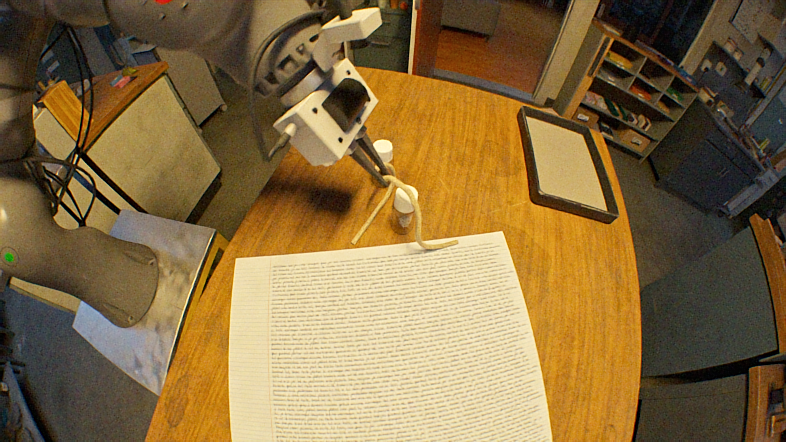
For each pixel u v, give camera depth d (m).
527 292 0.364
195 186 1.339
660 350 0.741
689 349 0.560
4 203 0.134
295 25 0.176
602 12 1.168
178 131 1.102
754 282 0.304
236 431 0.257
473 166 0.499
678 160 1.279
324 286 0.377
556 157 0.510
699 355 0.488
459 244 0.411
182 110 1.080
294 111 0.215
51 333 0.897
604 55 1.234
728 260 0.471
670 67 1.009
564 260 0.389
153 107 0.901
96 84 0.928
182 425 0.249
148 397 0.857
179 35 0.125
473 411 0.278
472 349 0.325
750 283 0.324
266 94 0.218
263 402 0.285
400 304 0.363
